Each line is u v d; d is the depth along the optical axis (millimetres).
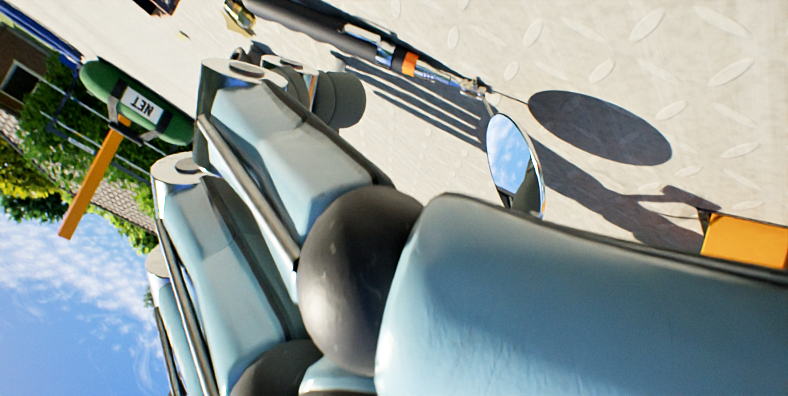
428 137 497
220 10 480
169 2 451
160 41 772
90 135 7029
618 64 241
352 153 52
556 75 279
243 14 434
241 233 74
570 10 226
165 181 88
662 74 230
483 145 436
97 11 826
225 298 64
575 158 360
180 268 79
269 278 65
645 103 257
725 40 192
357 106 119
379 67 405
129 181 7098
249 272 66
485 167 485
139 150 7334
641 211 380
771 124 219
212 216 81
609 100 273
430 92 395
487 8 258
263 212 50
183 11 559
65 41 1536
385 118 516
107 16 819
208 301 65
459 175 557
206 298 65
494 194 550
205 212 82
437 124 450
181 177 90
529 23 251
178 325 93
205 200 84
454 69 338
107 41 1067
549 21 241
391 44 344
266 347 55
